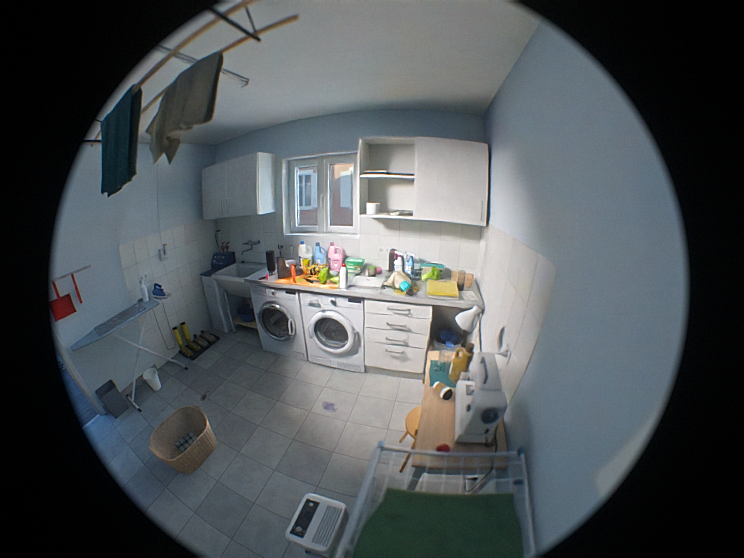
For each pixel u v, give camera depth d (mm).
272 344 2561
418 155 1783
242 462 1274
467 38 633
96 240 1158
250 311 3101
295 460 1392
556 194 672
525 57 592
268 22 513
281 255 2810
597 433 298
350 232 2629
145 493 704
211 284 2681
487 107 1515
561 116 500
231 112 1540
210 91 502
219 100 1212
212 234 2872
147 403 1480
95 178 998
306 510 713
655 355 199
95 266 1180
